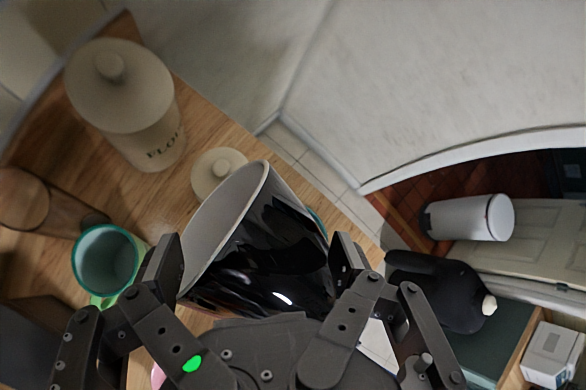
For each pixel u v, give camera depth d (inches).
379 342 67.23
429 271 46.14
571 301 44.33
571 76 8.09
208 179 6.79
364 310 3.00
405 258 48.91
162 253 2.02
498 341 54.84
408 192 51.74
